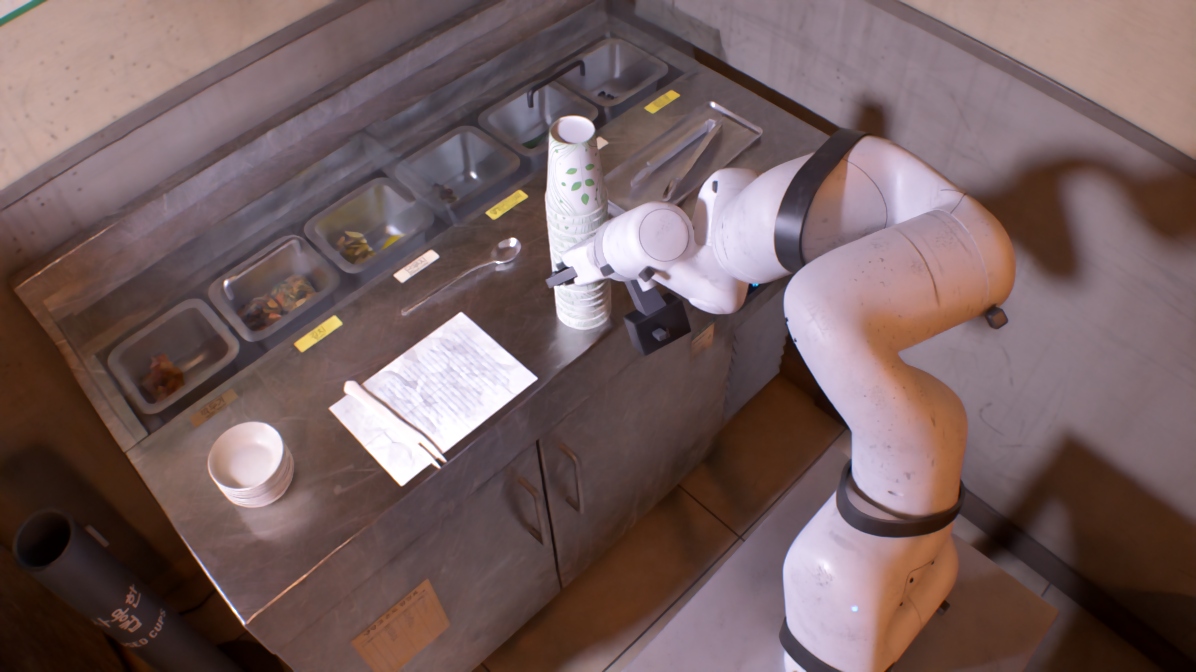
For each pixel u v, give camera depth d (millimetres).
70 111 1177
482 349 1281
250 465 1117
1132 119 1171
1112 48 1133
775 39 1608
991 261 593
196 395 1284
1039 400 1626
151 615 1390
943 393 603
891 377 570
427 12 1550
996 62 1286
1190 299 1252
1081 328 1454
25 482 1464
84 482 1570
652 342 1058
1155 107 1132
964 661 983
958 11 1291
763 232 683
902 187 671
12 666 1108
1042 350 1552
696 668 996
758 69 1688
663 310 1050
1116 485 1586
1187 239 1202
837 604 642
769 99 1715
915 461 607
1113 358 1434
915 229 607
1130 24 1092
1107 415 1513
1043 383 1594
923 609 731
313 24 1390
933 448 599
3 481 1425
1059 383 1563
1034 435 1688
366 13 1457
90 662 1499
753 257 729
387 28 1508
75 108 1180
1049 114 1271
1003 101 1322
